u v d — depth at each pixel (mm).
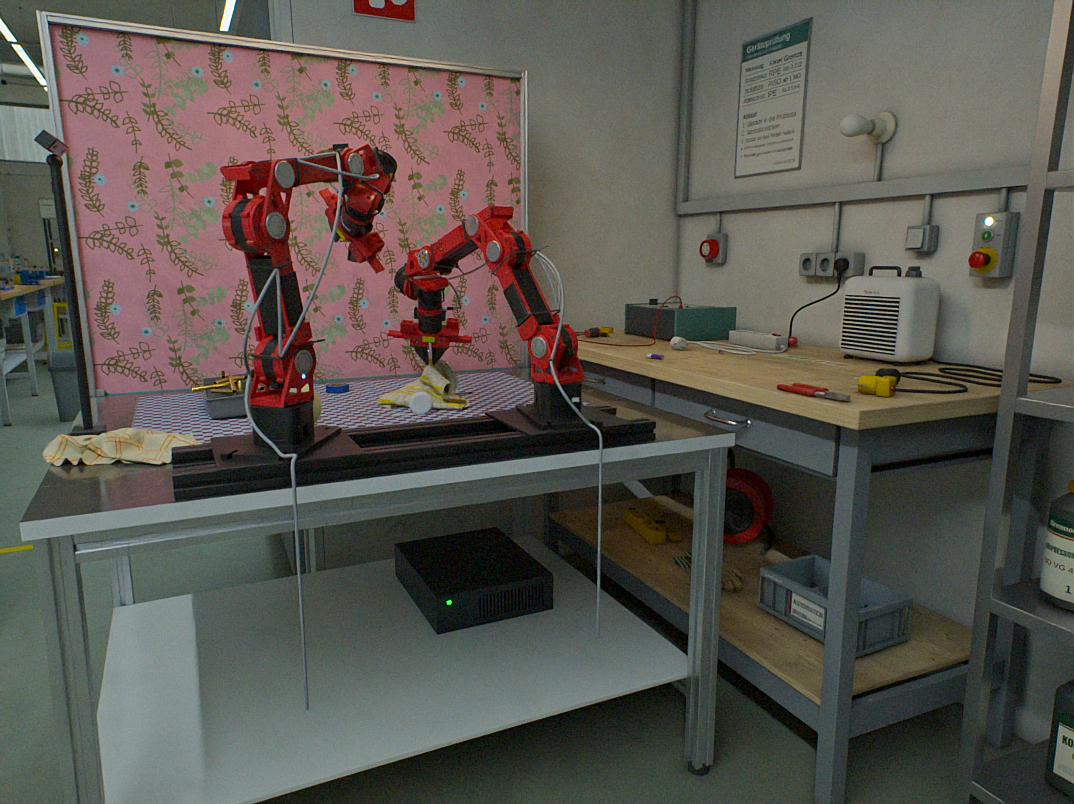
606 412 1665
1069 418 1352
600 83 2747
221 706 1635
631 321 2704
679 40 2851
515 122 2392
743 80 2607
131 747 1506
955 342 1985
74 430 1586
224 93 2037
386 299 2316
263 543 3174
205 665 1796
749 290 2666
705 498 1638
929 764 1820
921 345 1940
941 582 2082
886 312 1946
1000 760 1653
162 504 1160
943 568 2073
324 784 1743
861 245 2225
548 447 1443
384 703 1641
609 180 2831
